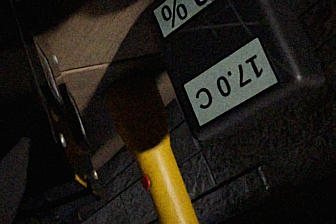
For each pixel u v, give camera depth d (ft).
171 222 1.358
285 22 0.914
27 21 0.828
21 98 0.717
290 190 1.518
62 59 1.184
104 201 2.636
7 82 0.724
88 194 0.891
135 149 1.420
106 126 1.826
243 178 1.675
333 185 1.375
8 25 0.747
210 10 0.976
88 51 1.195
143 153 1.409
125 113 1.418
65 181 0.726
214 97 0.972
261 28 0.910
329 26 1.298
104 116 1.707
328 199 1.399
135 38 1.222
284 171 1.526
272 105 0.927
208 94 0.980
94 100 1.525
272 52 0.897
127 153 2.324
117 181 2.467
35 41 0.754
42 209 0.883
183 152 1.937
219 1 0.963
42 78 0.724
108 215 2.620
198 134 1.006
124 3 1.045
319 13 1.318
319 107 1.374
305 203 1.473
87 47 1.173
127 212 2.425
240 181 1.690
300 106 1.429
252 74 0.919
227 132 1.014
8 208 0.282
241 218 1.729
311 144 1.420
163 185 1.379
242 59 0.931
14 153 0.325
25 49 0.736
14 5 0.757
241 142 1.665
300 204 1.490
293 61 0.882
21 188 0.301
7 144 0.702
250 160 1.645
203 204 1.894
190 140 1.884
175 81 1.034
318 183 1.418
